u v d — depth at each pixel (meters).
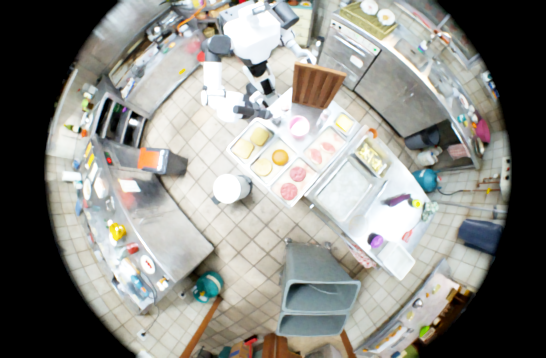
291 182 0.853
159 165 1.294
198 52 1.714
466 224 0.633
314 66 0.567
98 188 0.815
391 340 0.521
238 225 1.675
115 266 0.696
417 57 0.990
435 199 1.264
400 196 0.764
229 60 1.931
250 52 0.641
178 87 1.912
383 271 1.261
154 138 1.831
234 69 1.905
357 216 0.786
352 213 0.764
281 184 0.854
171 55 1.423
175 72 1.684
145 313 0.686
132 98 1.400
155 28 1.073
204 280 1.370
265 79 1.020
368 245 0.764
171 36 1.305
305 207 1.678
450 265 0.630
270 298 1.559
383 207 0.785
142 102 1.585
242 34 0.536
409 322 0.552
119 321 0.433
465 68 0.616
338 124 0.877
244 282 1.593
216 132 1.803
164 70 1.528
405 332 0.537
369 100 1.639
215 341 1.457
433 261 0.817
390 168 0.745
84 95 0.841
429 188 1.303
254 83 0.980
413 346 0.754
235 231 1.668
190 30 1.380
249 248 1.642
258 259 1.625
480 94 0.622
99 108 0.966
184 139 1.808
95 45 0.671
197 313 1.121
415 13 0.652
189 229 1.430
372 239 0.745
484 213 0.551
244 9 0.422
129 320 0.515
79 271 0.420
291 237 1.645
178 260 0.980
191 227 1.486
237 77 1.886
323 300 0.861
